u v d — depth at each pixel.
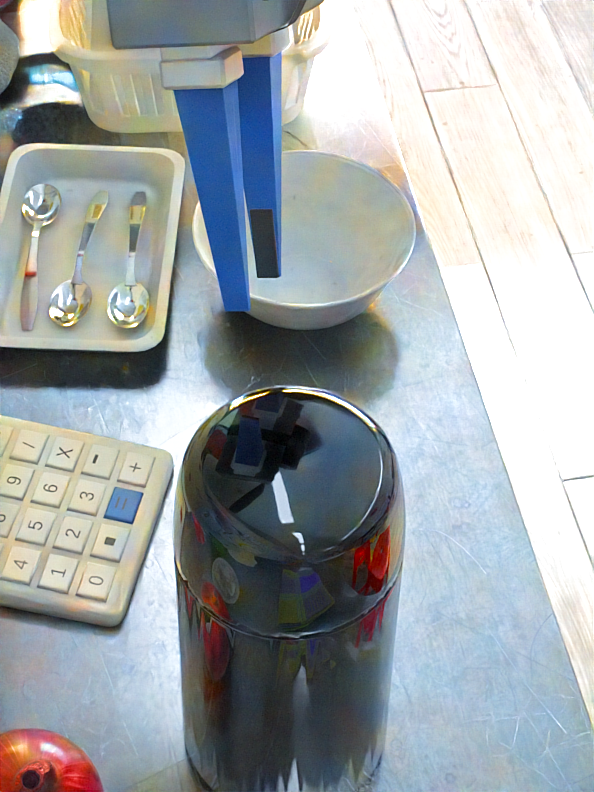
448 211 2.217
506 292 2.109
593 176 2.274
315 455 0.599
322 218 1.019
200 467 0.597
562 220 2.209
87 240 1.003
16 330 0.966
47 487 0.867
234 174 0.575
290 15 0.573
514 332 2.058
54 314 0.970
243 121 0.622
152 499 0.869
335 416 0.614
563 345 2.044
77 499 0.863
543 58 2.465
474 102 2.387
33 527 0.848
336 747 0.700
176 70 0.550
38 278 0.998
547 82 2.423
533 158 2.299
